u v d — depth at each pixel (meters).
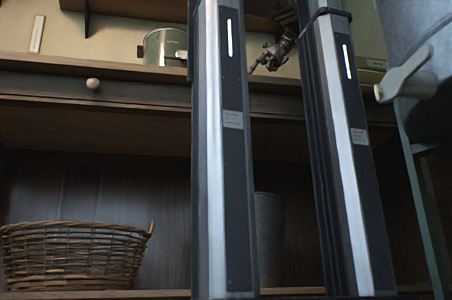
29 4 1.744
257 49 1.912
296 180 1.690
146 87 1.129
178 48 1.486
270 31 1.945
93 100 1.082
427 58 0.529
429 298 1.392
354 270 0.682
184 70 1.121
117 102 1.096
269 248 1.120
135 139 1.356
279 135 1.365
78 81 1.092
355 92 0.811
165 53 1.467
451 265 1.109
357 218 0.707
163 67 1.111
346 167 0.746
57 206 1.449
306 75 0.908
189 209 1.547
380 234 0.702
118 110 1.110
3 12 1.703
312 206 1.660
